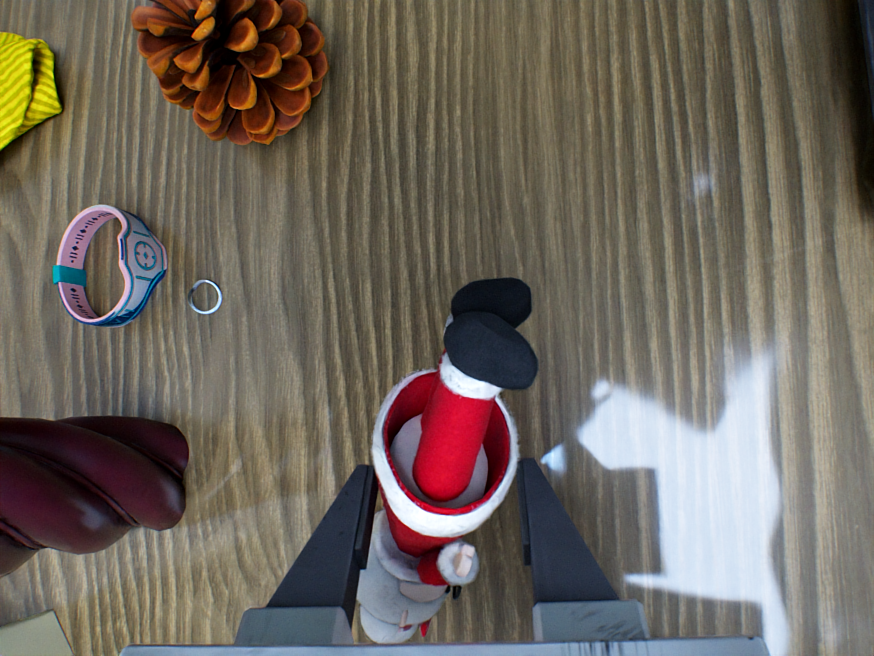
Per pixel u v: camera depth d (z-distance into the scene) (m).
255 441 0.353
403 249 0.343
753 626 0.282
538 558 0.168
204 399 0.364
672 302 0.306
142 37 0.310
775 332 0.293
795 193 0.297
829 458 0.282
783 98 0.303
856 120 0.294
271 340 0.357
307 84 0.328
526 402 0.319
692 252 0.306
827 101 0.298
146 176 0.391
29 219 0.411
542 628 0.150
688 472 0.296
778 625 0.280
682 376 0.301
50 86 0.403
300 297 0.356
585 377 0.313
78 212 0.401
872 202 0.288
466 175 0.339
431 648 0.136
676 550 0.294
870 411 0.280
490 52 0.343
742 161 0.305
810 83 0.300
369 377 0.341
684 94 0.315
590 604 0.154
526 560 0.178
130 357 0.380
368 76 0.360
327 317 0.350
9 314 0.407
